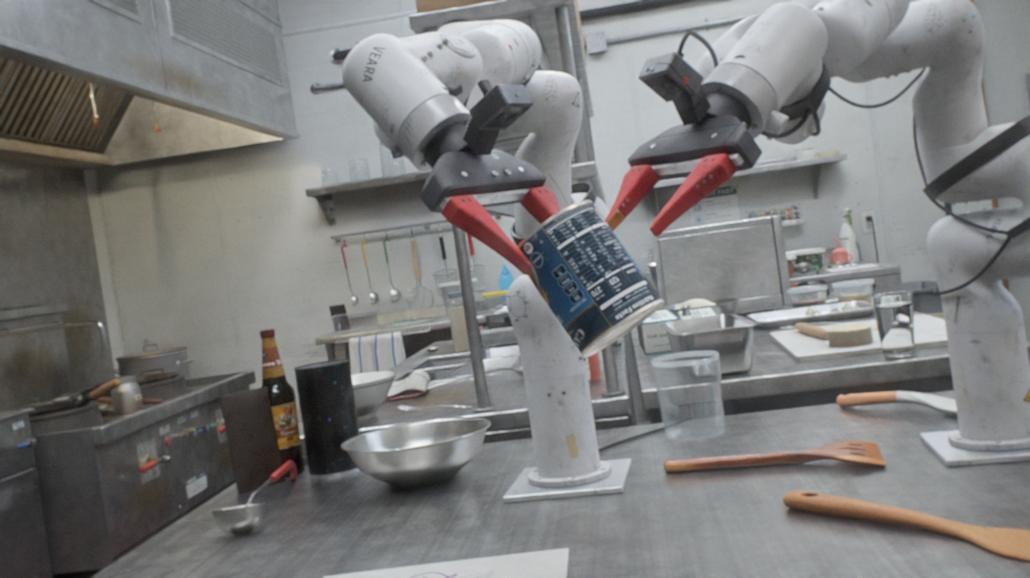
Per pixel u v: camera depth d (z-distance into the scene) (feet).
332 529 4.738
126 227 19.404
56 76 16.212
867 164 17.871
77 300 18.097
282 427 6.092
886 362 6.523
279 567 4.243
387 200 18.834
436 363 10.930
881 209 17.877
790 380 6.586
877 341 7.214
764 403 7.256
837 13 3.744
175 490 13.671
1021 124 4.203
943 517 3.706
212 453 14.967
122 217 19.404
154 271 19.381
